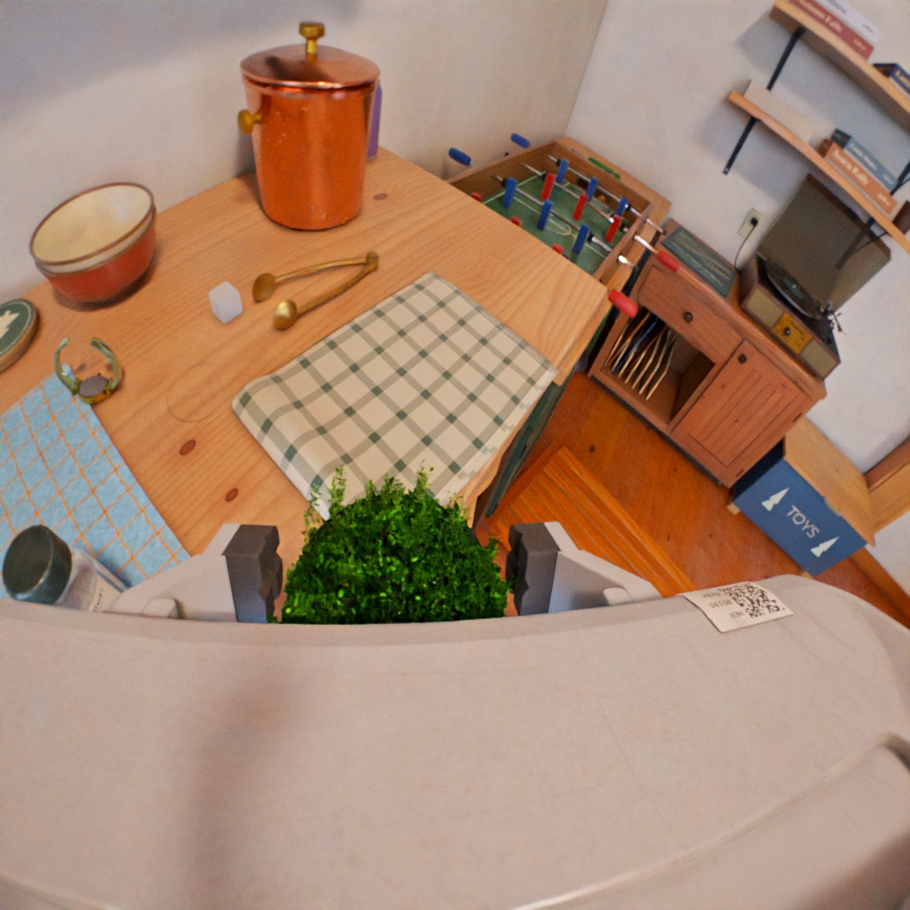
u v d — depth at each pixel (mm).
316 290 451
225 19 390
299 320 420
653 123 1445
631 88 1412
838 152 947
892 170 981
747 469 1605
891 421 1411
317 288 453
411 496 100
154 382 336
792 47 916
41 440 269
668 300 1430
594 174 1167
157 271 408
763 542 1717
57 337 327
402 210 588
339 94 386
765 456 1615
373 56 637
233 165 536
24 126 257
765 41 1035
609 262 807
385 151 694
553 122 1498
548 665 53
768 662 53
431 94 833
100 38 279
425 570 88
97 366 326
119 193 367
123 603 61
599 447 1735
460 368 433
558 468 1583
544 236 962
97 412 303
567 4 1051
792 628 59
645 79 1362
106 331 348
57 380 301
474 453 379
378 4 570
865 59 748
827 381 1541
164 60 358
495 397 422
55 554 153
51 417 282
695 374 1754
